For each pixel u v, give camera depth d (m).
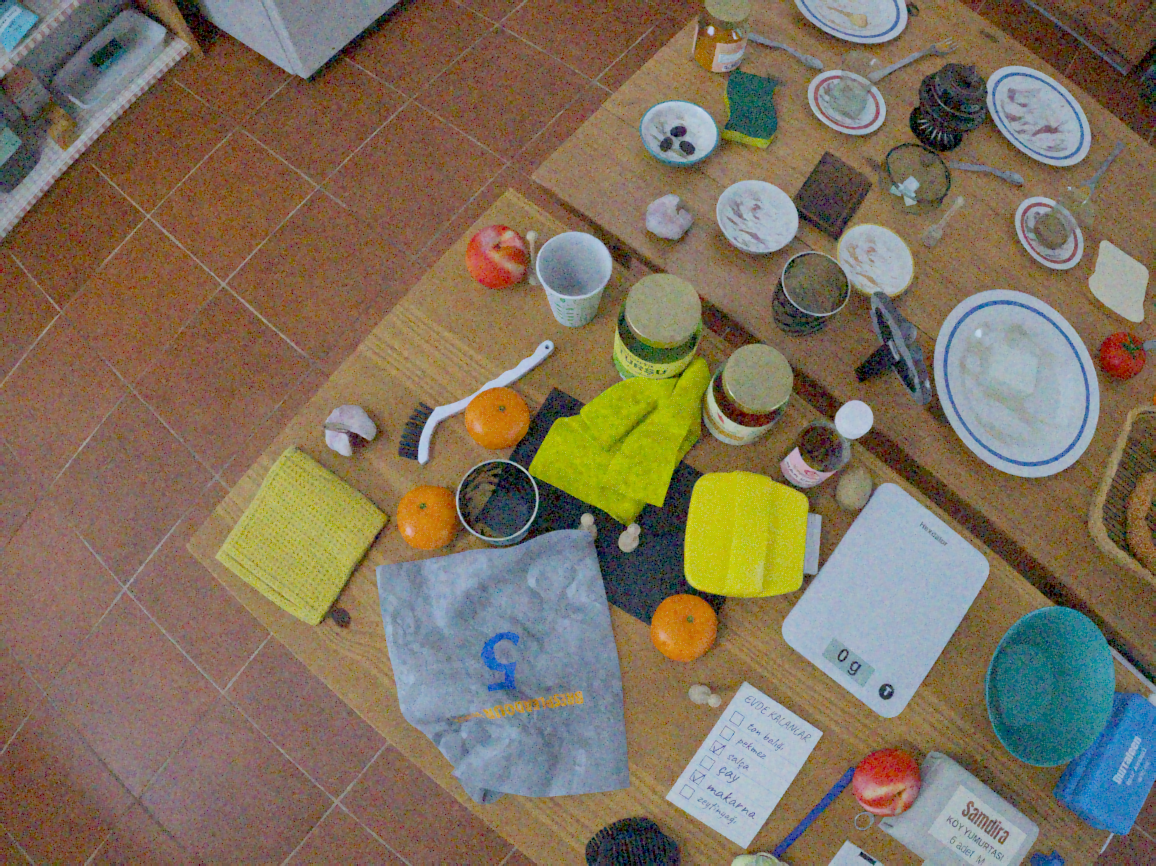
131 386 1.719
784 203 0.974
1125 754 0.731
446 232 1.817
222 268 1.797
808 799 0.793
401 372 0.921
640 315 0.782
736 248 0.987
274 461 0.893
